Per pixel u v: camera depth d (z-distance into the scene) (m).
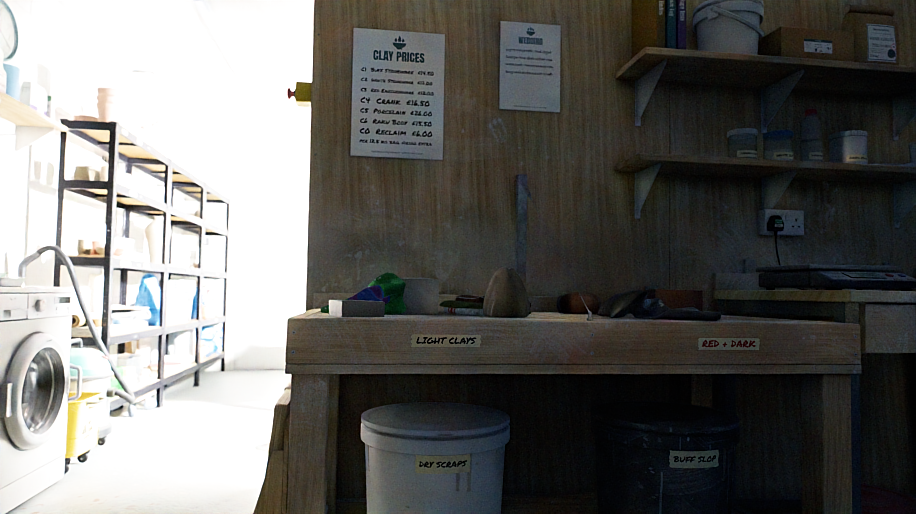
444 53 2.096
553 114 2.144
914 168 2.100
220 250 6.683
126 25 4.199
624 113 2.179
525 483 2.077
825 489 1.465
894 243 2.302
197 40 4.431
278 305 6.805
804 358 1.450
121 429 3.824
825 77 2.127
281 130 6.830
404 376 2.037
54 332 2.675
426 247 2.065
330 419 1.902
